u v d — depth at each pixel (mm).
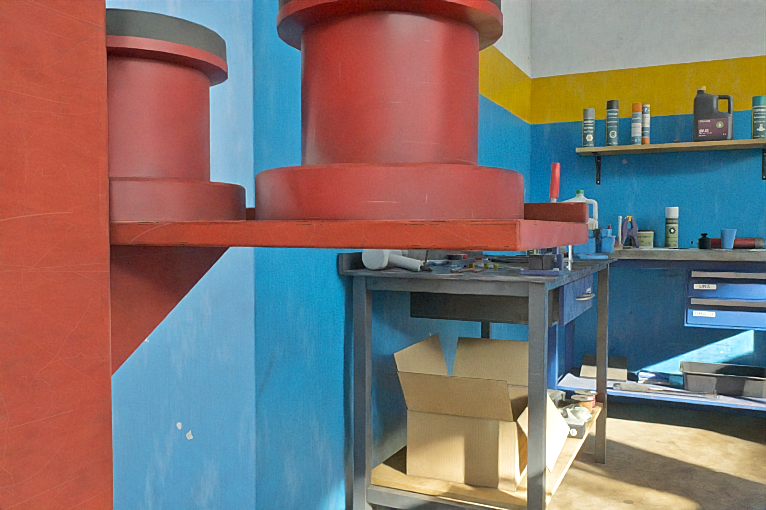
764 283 2916
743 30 3408
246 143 1518
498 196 296
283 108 1611
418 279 1784
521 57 3675
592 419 2500
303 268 1706
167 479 1660
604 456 2748
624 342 3714
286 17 311
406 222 260
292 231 283
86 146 313
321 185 282
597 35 3718
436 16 300
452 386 1788
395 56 296
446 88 305
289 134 1637
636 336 3686
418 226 258
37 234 291
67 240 305
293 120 1651
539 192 3890
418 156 300
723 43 3449
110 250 360
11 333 281
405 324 2302
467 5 295
